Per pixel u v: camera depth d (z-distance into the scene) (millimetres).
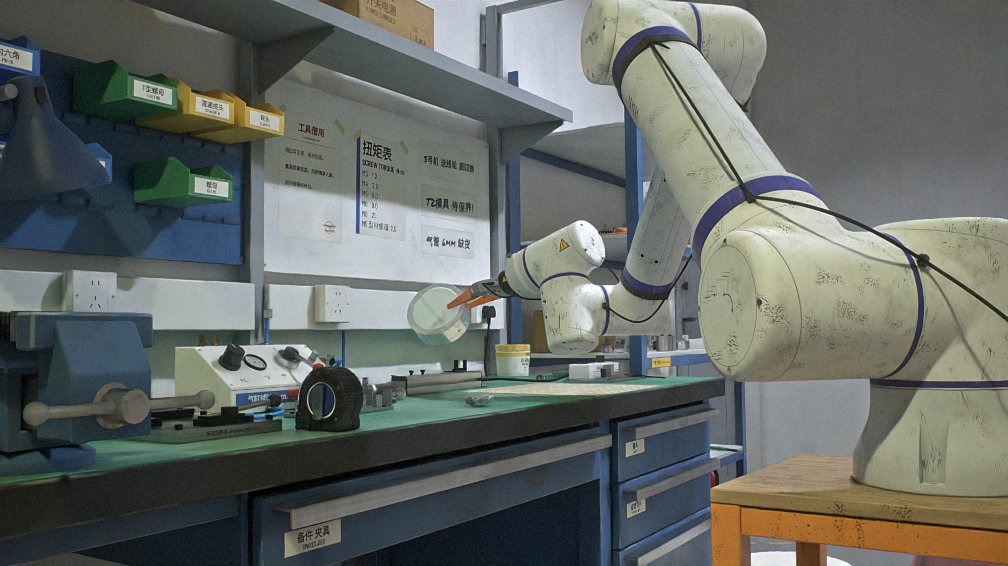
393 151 2388
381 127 2351
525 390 1975
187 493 941
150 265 1773
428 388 1927
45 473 832
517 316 2873
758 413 5219
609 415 1815
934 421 913
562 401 1657
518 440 1887
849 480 996
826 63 5145
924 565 3495
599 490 1846
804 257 878
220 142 1879
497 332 2757
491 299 1973
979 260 908
